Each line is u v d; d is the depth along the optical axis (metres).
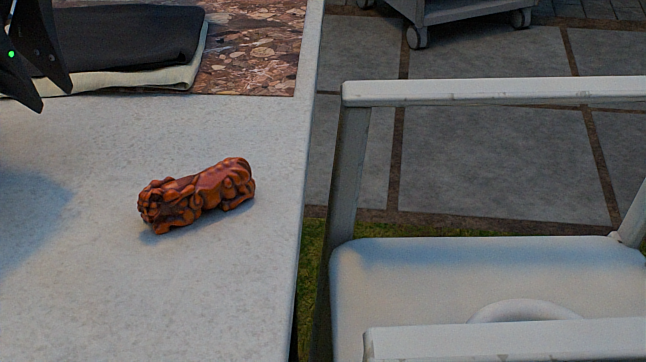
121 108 0.931
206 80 0.982
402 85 1.076
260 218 0.771
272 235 0.751
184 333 0.651
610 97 1.059
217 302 0.680
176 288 0.693
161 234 0.751
